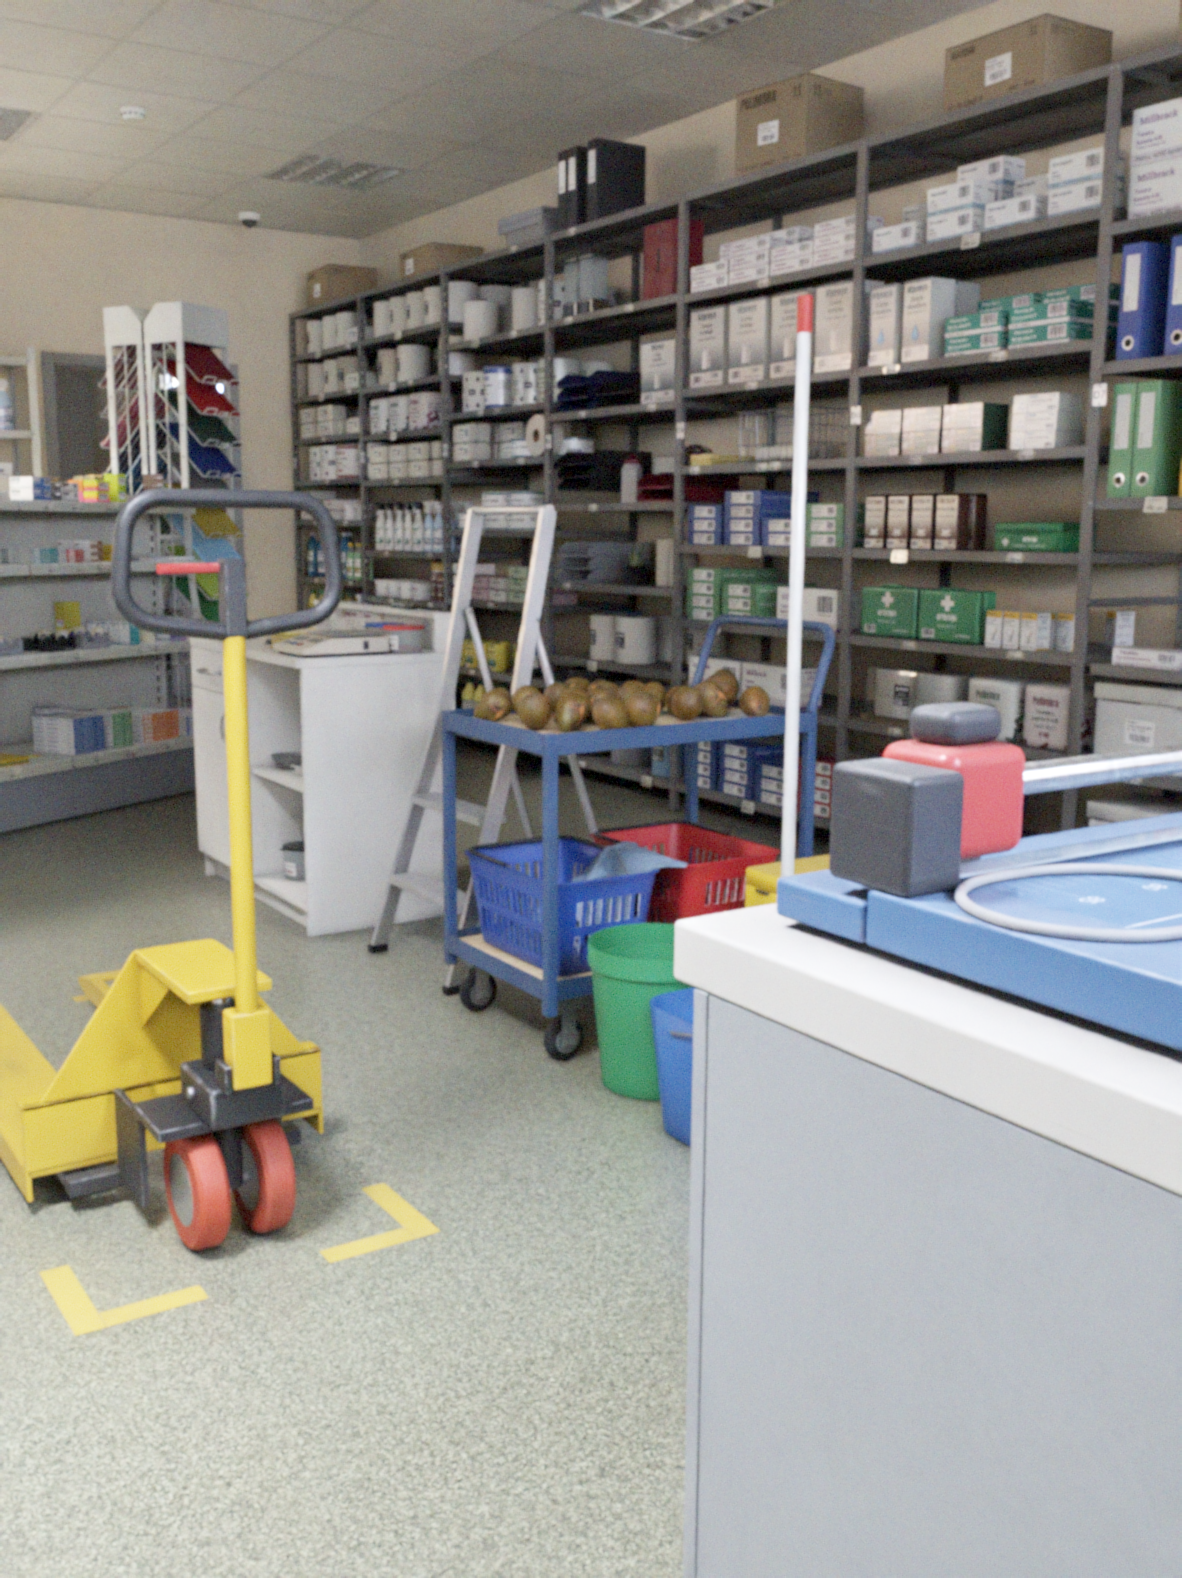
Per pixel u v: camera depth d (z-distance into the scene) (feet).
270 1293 7.435
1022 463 16.648
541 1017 11.640
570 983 10.482
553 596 22.581
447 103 20.528
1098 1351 1.990
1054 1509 2.080
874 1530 2.408
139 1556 5.535
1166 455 13.572
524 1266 7.721
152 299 28.249
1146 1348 1.923
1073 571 16.227
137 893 15.472
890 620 16.503
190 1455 6.137
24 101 20.585
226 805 15.323
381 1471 6.041
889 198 17.999
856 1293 2.392
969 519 15.765
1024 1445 2.117
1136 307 13.511
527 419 25.424
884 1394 2.358
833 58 18.461
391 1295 7.423
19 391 27.188
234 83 19.656
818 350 17.058
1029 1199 2.067
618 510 20.596
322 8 16.782
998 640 15.207
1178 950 2.123
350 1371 6.754
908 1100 2.252
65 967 12.877
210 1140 7.760
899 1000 2.264
